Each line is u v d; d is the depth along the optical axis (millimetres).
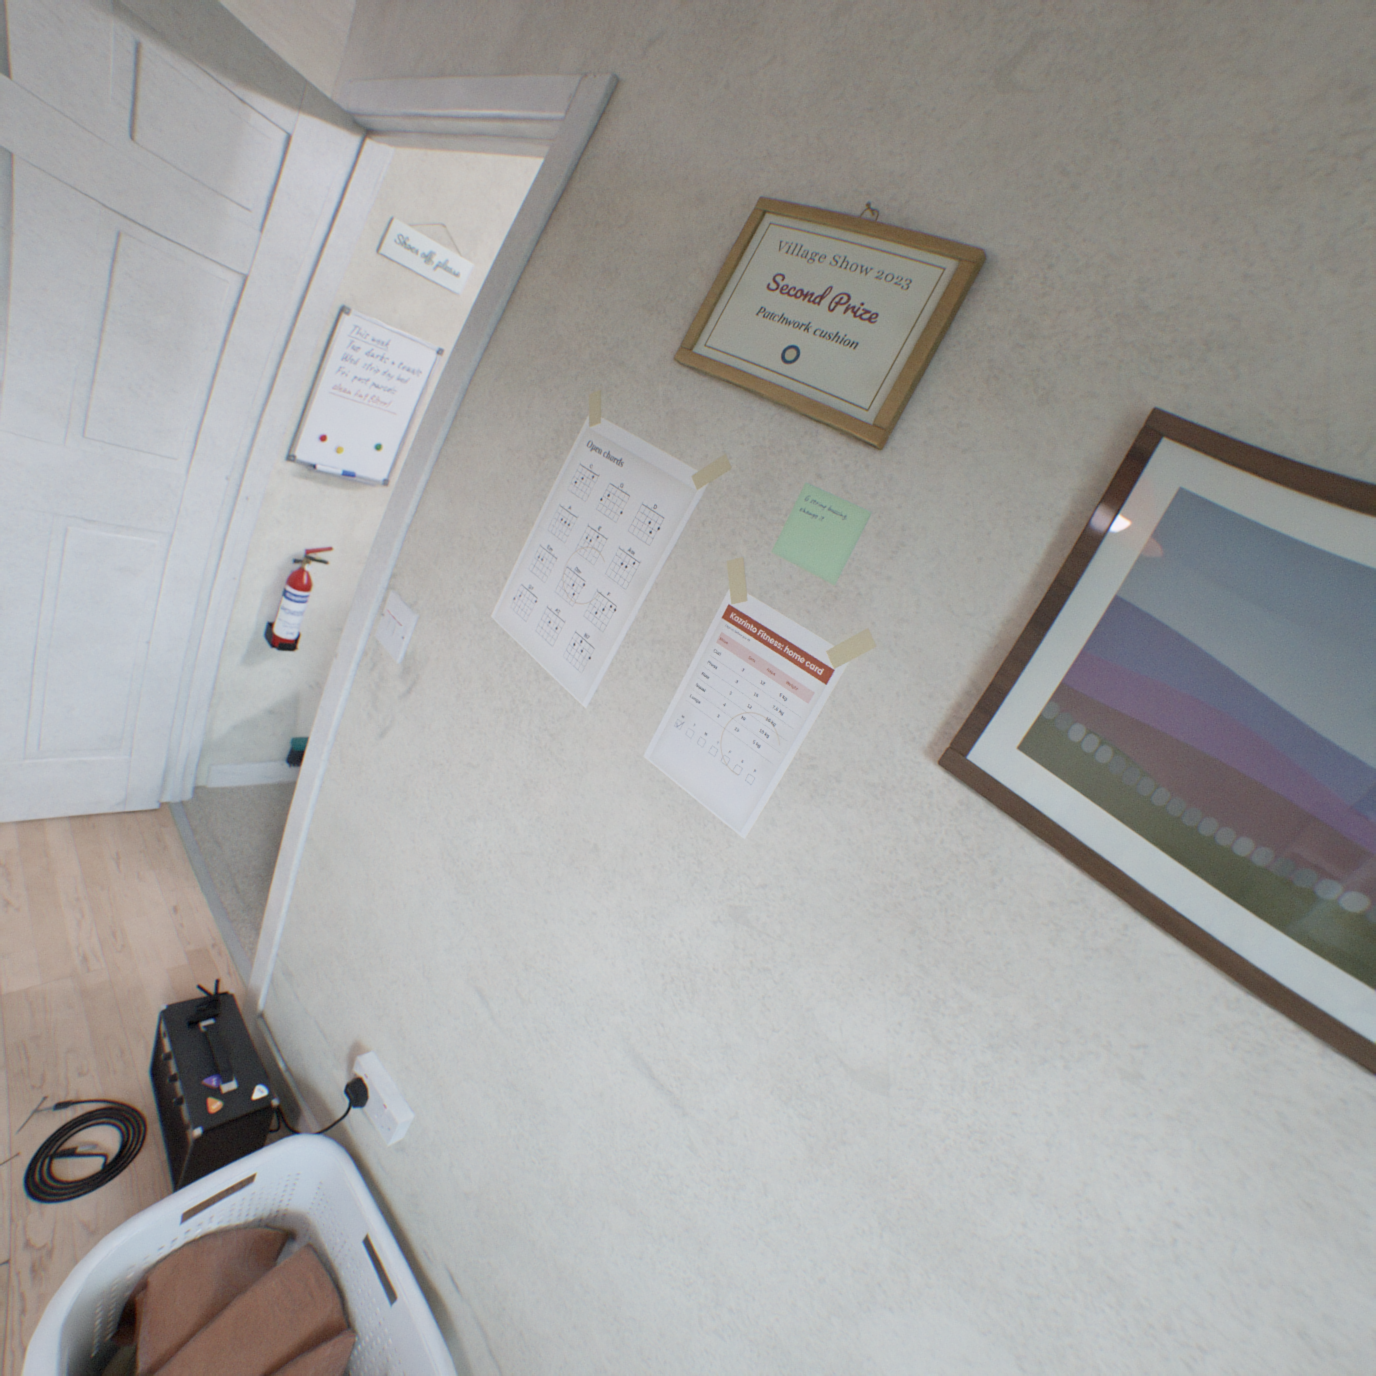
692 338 693
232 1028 1176
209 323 1268
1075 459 494
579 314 814
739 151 680
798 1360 601
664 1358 702
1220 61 435
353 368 1660
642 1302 724
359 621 1058
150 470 1341
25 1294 916
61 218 1030
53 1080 1118
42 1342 743
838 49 610
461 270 1703
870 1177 569
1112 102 470
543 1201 827
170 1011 1134
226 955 1547
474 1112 910
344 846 1109
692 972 695
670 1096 707
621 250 777
